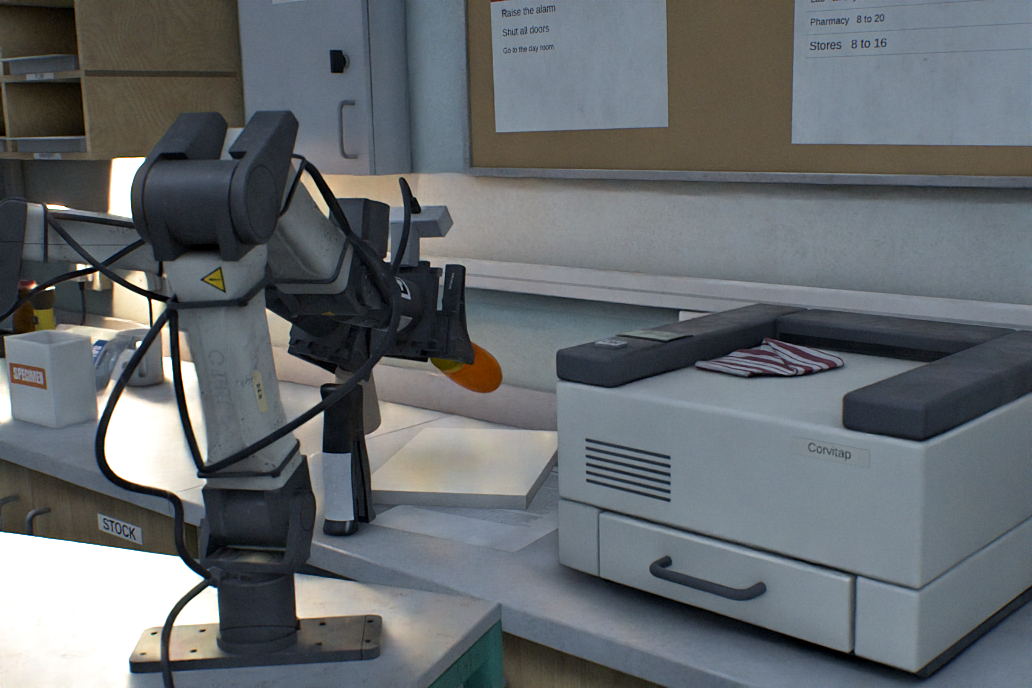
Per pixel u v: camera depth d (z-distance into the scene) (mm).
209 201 882
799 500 1024
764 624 1062
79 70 1939
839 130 1422
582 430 1179
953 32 1319
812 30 1425
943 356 1215
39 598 1141
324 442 1372
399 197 1942
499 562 1285
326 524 1379
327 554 1346
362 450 1394
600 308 1711
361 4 1806
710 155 1541
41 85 2153
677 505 1113
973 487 1019
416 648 1016
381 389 2022
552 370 1787
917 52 1348
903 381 1017
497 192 1804
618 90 1617
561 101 1682
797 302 1478
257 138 918
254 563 987
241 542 1005
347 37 1836
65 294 2677
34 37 2135
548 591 1204
